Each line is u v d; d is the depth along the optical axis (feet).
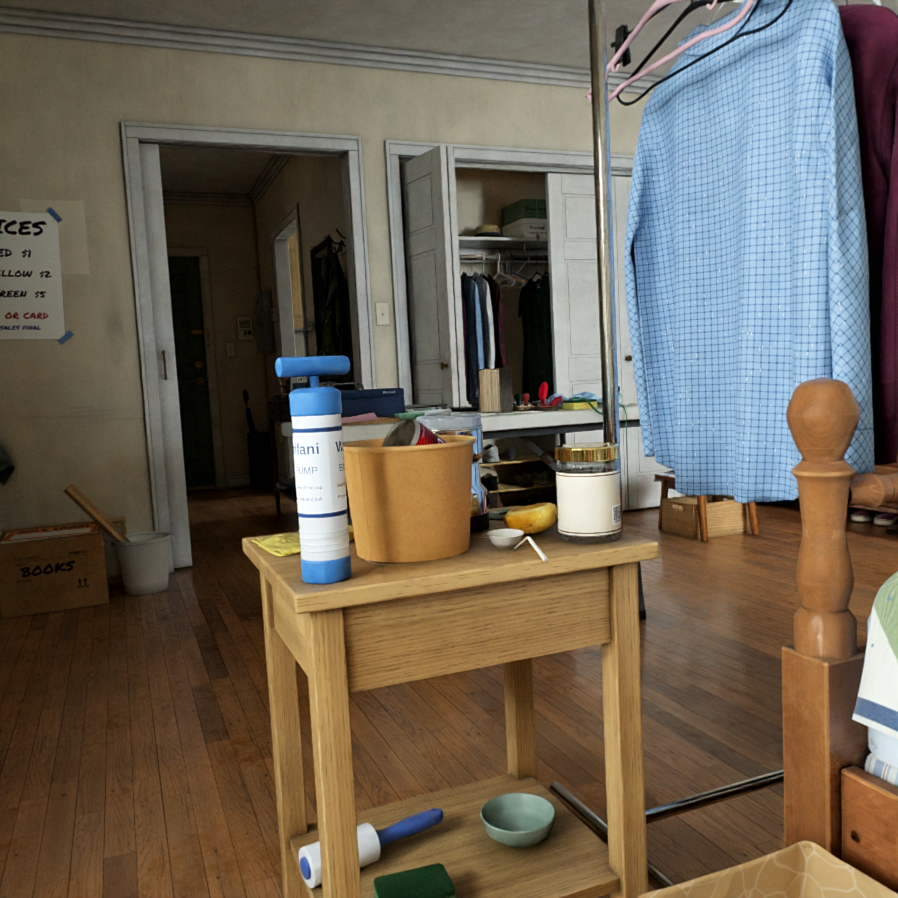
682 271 4.556
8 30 11.738
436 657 3.201
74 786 6.023
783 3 3.851
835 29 3.641
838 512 3.243
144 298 12.631
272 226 21.486
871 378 3.698
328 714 3.017
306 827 4.078
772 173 4.005
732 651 8.135
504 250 17.484
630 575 3.479
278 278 21.540
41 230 12.080
